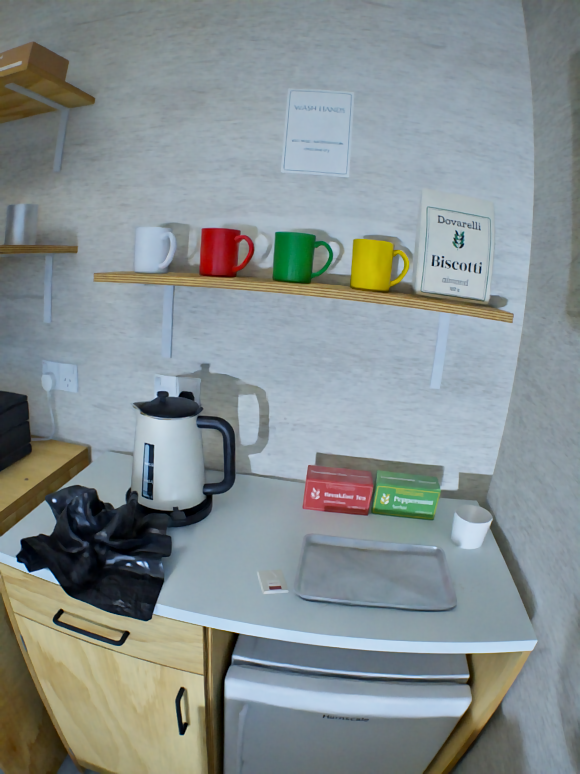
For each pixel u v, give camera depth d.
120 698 0.728
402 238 0.944
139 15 0.885
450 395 1.007
